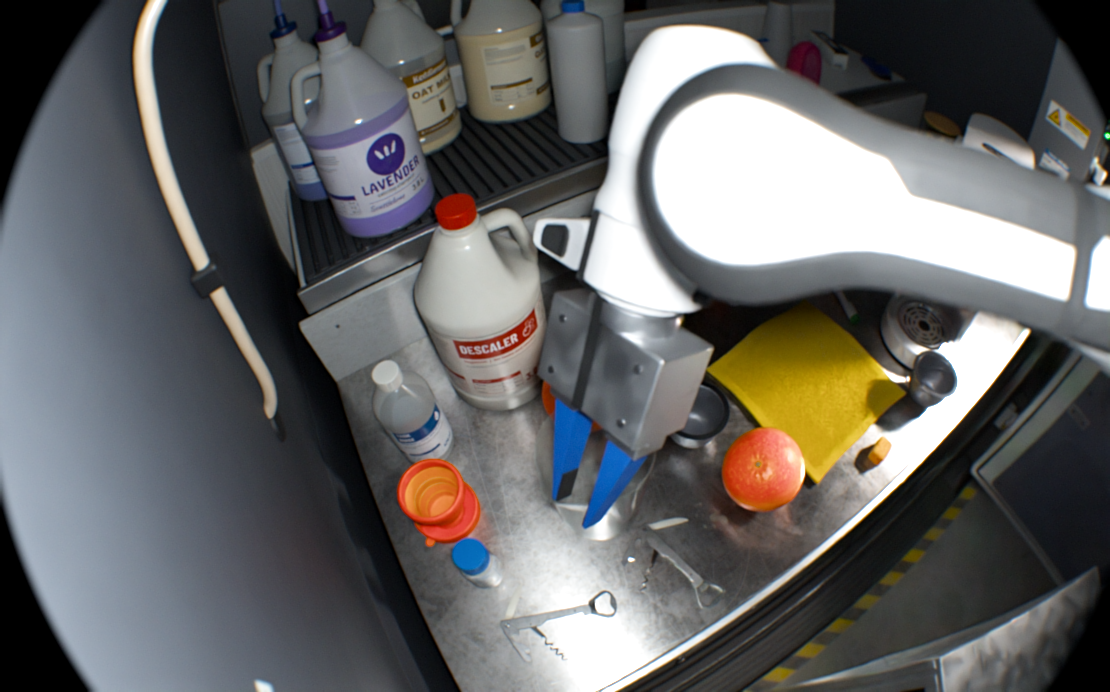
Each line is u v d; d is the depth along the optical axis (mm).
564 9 642
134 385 179
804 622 1318
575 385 383
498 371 654
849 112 156
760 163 169
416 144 660
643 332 343
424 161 697
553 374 401
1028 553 1253
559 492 457
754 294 200
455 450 697
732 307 806
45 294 112
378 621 507
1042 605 432
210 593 177
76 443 115
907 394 680
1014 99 789
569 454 440
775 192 169
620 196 309
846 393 689
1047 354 1001
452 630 550
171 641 124
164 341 233
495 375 659
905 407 668
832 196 162
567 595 571
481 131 858
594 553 599
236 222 544
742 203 176
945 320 711
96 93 161
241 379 384
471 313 576
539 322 655
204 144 432
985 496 1433
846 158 157
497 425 716
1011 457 1277
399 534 628
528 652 523
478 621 557
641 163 211
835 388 697
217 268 313
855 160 156
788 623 1327
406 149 638
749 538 590
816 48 882
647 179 203
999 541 1317
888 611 1280
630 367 343
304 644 260
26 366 93
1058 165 533
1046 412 1088
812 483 621
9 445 74
